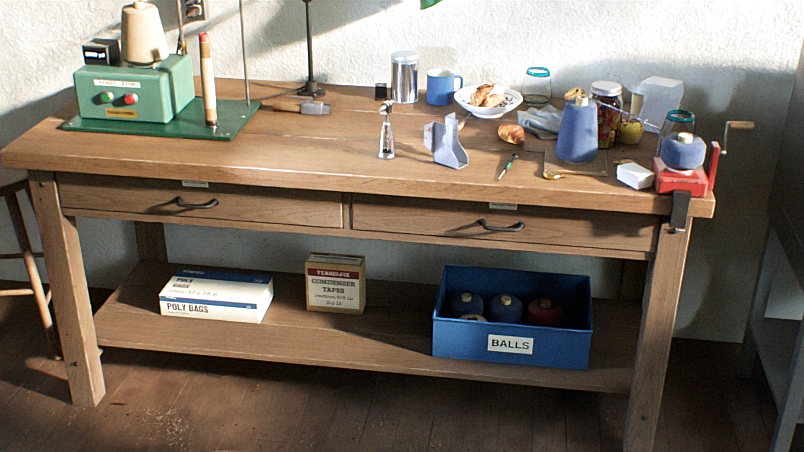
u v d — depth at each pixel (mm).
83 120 2578
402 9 2828
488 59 2865
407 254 3224
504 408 2866
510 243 2397
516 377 2675
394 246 3216
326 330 2876
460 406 2871
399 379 2990
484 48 2850
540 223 2355
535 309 2866
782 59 2747
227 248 3310
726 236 3033
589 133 2326
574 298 2965
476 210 2361
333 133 2561
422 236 2422
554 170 2328
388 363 2725
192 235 3304
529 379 2669
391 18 2845
